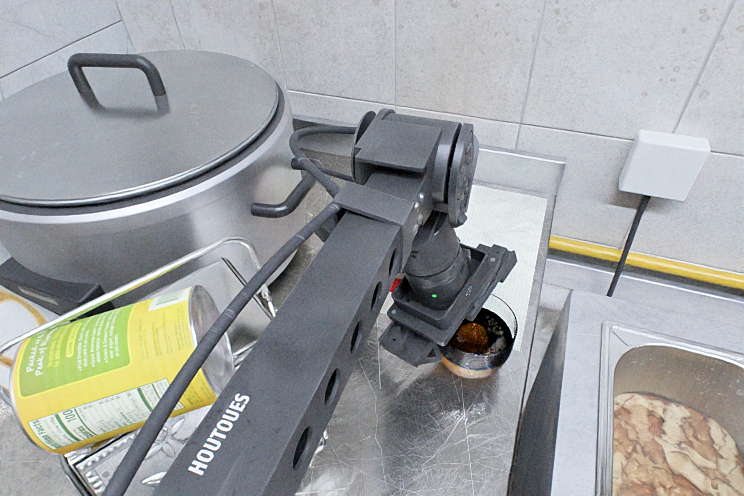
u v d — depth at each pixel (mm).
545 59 637
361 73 750
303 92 816
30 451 477
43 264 463
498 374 520
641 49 589
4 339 372
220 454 152
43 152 449
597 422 413
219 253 496
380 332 567
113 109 488
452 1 630
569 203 771
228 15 766
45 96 527
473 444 466
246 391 170
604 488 373
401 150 287
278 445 154
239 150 469
